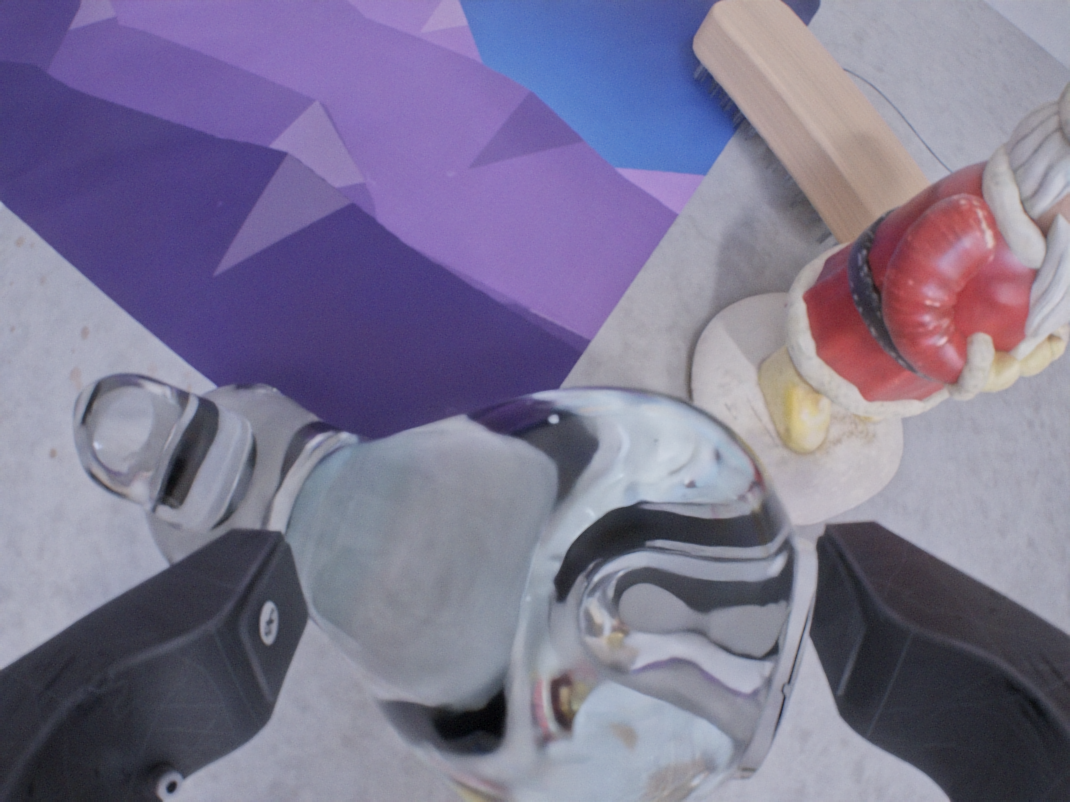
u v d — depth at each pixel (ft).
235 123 0.578
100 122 0.553
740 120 0.699
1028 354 0.362
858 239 0.405
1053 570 0.614
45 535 0.444
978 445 0.640
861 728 0.259
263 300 0.529
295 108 0.595
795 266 0.660
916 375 0.397
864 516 0.585
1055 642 0.205
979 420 0.651
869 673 0.251
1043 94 0.935
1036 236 0.291
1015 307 0.319
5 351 0.479
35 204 0.514
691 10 0.752
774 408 0.538
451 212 0.588
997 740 0.201
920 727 0.235
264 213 0.554
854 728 0.263
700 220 0.653
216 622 0.245
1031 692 0.186
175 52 0.594
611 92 0.674
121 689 0.216
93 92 0.562
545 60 0.672
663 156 0.657
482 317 0.561
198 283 0.523
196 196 0.547
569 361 0.564
